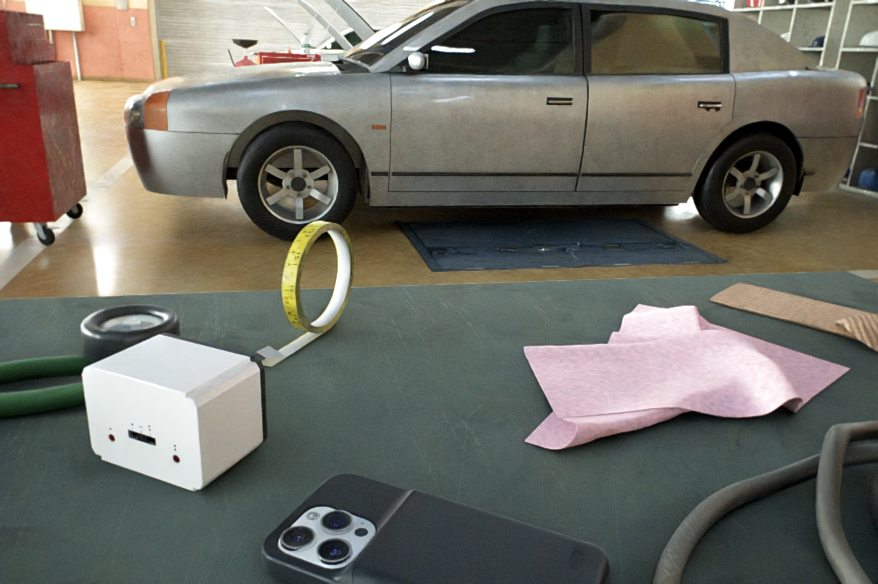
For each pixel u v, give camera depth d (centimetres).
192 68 1645.4
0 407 42.2
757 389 48.0
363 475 38.7
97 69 1511.7
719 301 68.3
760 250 406.2
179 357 38.6
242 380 37.7
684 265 370.0
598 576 29.7
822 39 647.6
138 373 36.6
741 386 48.8
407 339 56.9
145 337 44.9
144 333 44.9
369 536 32.4
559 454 41.6
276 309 62.0
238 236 385.9
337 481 36.3
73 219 404.0
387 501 34.9
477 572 29.5
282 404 45.9
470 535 31.8
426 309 63.6
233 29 1639.8
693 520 34.5
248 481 37.8
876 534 35.9
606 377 51.0
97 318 46.8
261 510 35.5
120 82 1517.2
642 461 41.3
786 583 32.2
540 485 38.6
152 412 36.1
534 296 68.3
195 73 405.5
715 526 35.9
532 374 51.8
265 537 33.6
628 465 40.8
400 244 385.0
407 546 30.9
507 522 32.7
